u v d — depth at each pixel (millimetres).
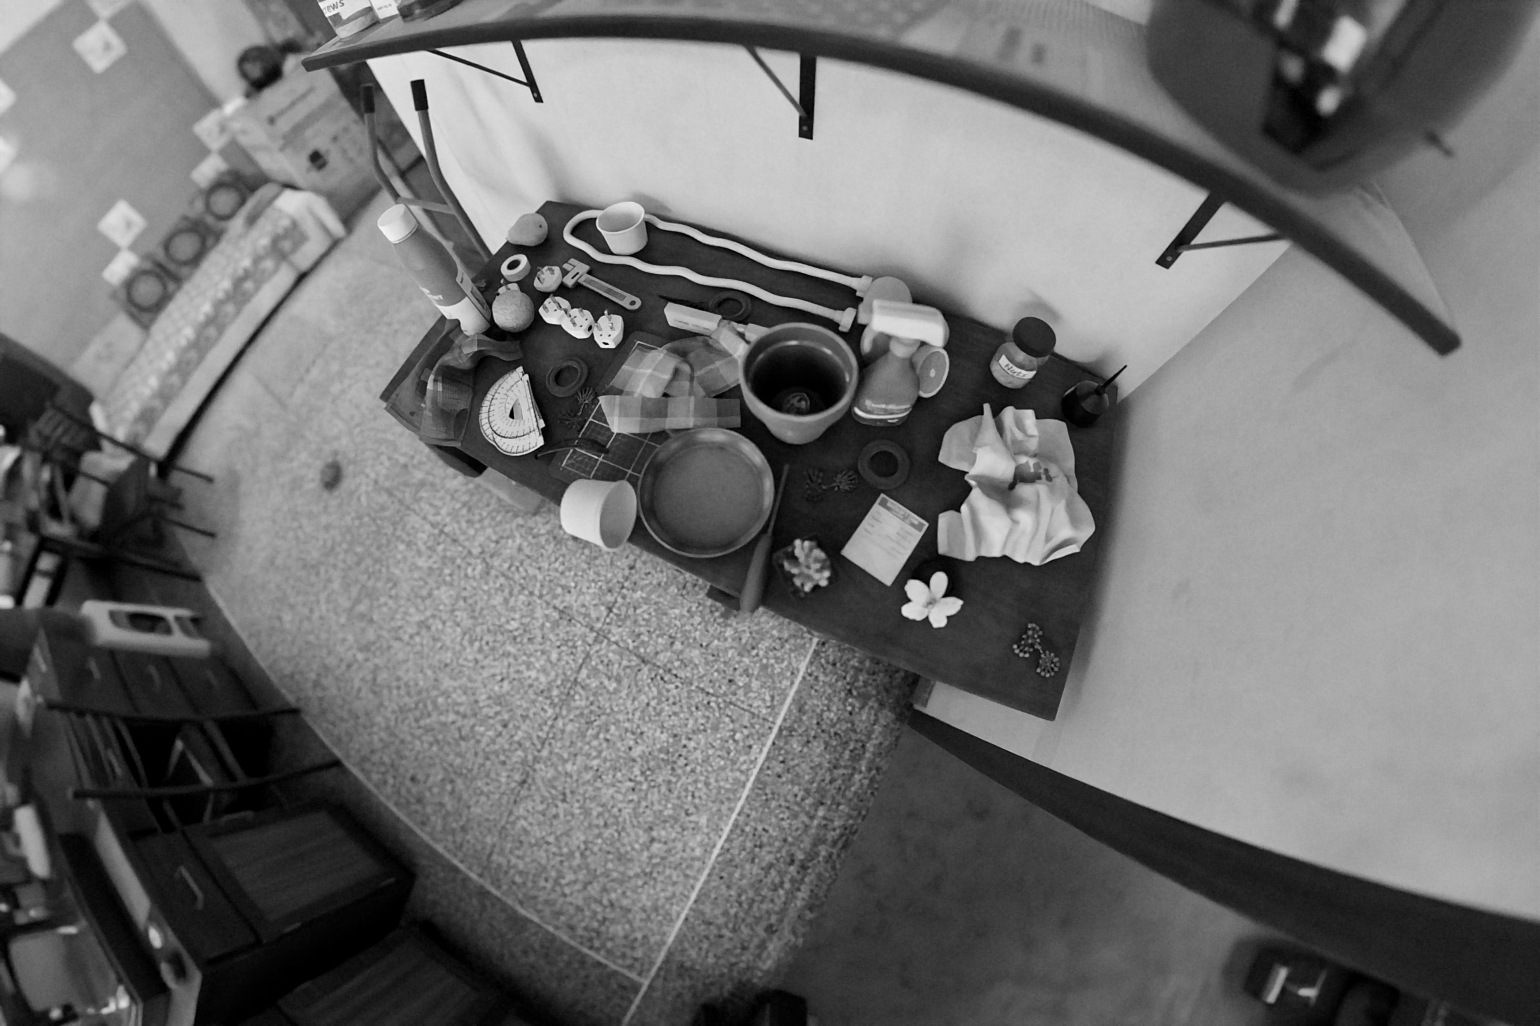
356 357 1702
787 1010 778
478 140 807
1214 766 274
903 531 597
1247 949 741
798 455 643
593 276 785
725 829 1056
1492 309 130
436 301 642
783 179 664
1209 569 391
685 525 597
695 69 537
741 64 510
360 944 689
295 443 1532
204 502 1416
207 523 1375
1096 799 392
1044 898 932
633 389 661
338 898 652
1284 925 139
